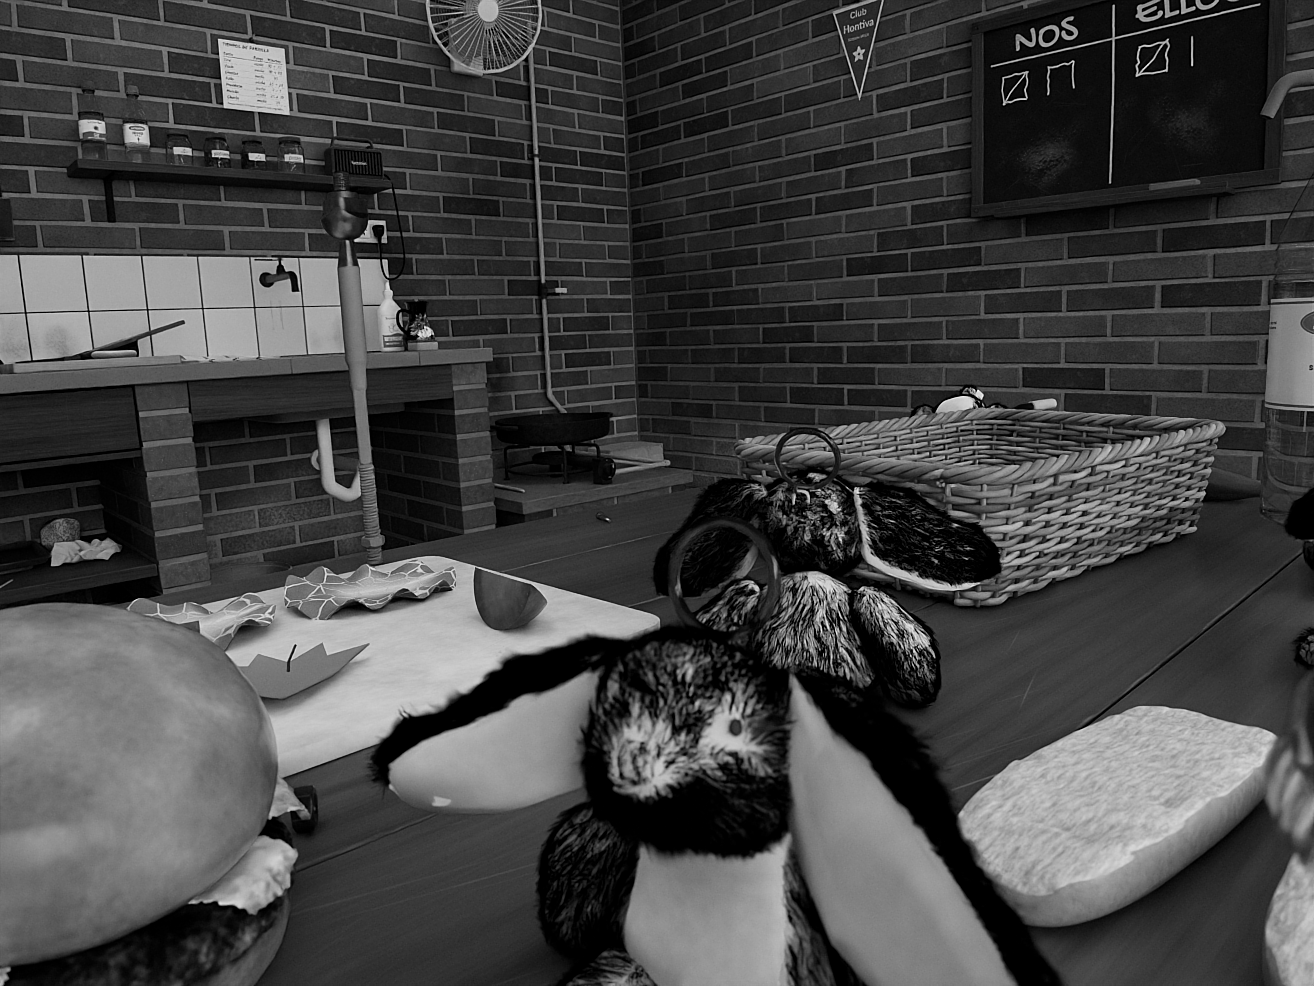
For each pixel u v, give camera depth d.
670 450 3.792
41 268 2.386
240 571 2.641
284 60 2.764
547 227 3.499
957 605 0.545
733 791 0.183
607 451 3.594
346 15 2.885
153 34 2.516
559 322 3.582
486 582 0.522
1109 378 2.457
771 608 0.207
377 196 3.026
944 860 0.164
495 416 3.425
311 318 2.905
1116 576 0.601
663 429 3.804
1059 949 0.245
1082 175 2.410
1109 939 0.248
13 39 2.291
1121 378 2.429
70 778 0.192
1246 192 2.144
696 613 0.436
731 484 0.437
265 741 0.241
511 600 0.502
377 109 2.992
